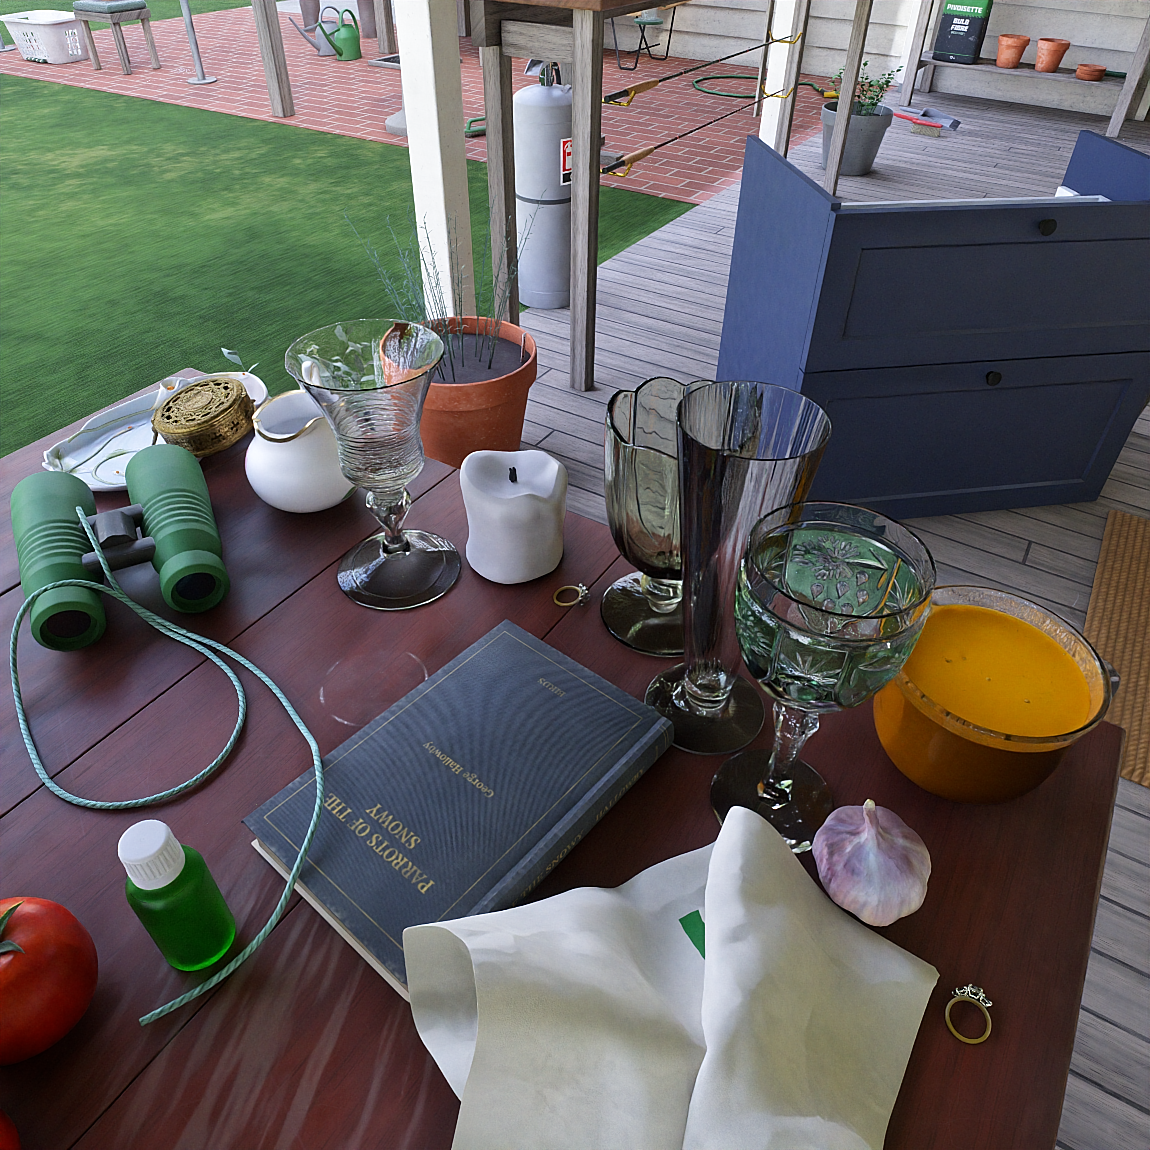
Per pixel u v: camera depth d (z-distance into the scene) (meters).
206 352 2.479
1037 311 1.604
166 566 0.547
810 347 1.569
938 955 0.399
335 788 0.439
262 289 2.832
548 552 0.591
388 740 0.463
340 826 0.422
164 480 0.598
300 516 0.653
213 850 0.436
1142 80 4.802
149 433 0.732
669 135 4.405
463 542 0.631
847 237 1.440
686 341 2.558
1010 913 0.415
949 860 0.437
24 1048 0.339
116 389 2.308
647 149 2.481
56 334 2.566
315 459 0.618
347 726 0.499
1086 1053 1.050
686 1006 0.363
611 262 3.036
